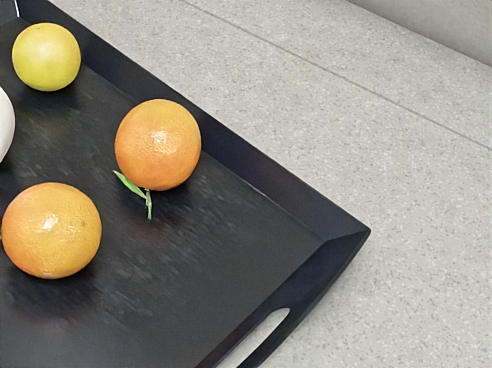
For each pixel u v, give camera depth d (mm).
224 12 954
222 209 763
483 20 929
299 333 694
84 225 647
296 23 960
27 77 793
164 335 670
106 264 706
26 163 763
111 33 902
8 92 818
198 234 740
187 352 663
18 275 686
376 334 705
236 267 723
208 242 736
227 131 791
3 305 666
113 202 749
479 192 830
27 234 635
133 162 718
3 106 710
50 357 643
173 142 714
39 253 637
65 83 807
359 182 815
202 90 865
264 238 748
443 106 905
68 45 793
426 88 920
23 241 637
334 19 976
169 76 872
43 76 789
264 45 927
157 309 685
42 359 641
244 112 854
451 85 930
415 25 976
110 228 730
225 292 705
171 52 896
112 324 670
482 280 759
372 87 908
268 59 912
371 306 723
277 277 723
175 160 718
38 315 665
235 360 669
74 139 791
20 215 639
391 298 731
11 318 660
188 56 896
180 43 908
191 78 875
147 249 722
